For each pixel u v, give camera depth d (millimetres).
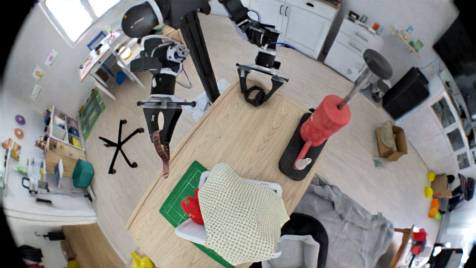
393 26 639
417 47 541
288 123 462
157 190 403
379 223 613
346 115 268
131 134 1301
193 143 451
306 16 1174
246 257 209
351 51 1186
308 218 596
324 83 1560
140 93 1623
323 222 715
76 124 1514
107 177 1256
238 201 288
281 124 462
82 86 1502
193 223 304
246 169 420
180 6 269
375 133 1328
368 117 1400
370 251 583
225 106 489
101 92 1757
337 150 1289
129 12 191
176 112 284
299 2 1051
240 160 429
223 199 288
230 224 251
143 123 1463
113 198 1174
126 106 1572
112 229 1044
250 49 1774
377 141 1284
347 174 1205
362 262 566
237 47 1799
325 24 1113
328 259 609
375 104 1461
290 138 446
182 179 412
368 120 1387
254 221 258
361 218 671
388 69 120
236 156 433
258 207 289
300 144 414
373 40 864
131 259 530
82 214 834
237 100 495
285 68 1638
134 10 196
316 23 1179
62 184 768
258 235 239
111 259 888
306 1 993
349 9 948
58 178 659
